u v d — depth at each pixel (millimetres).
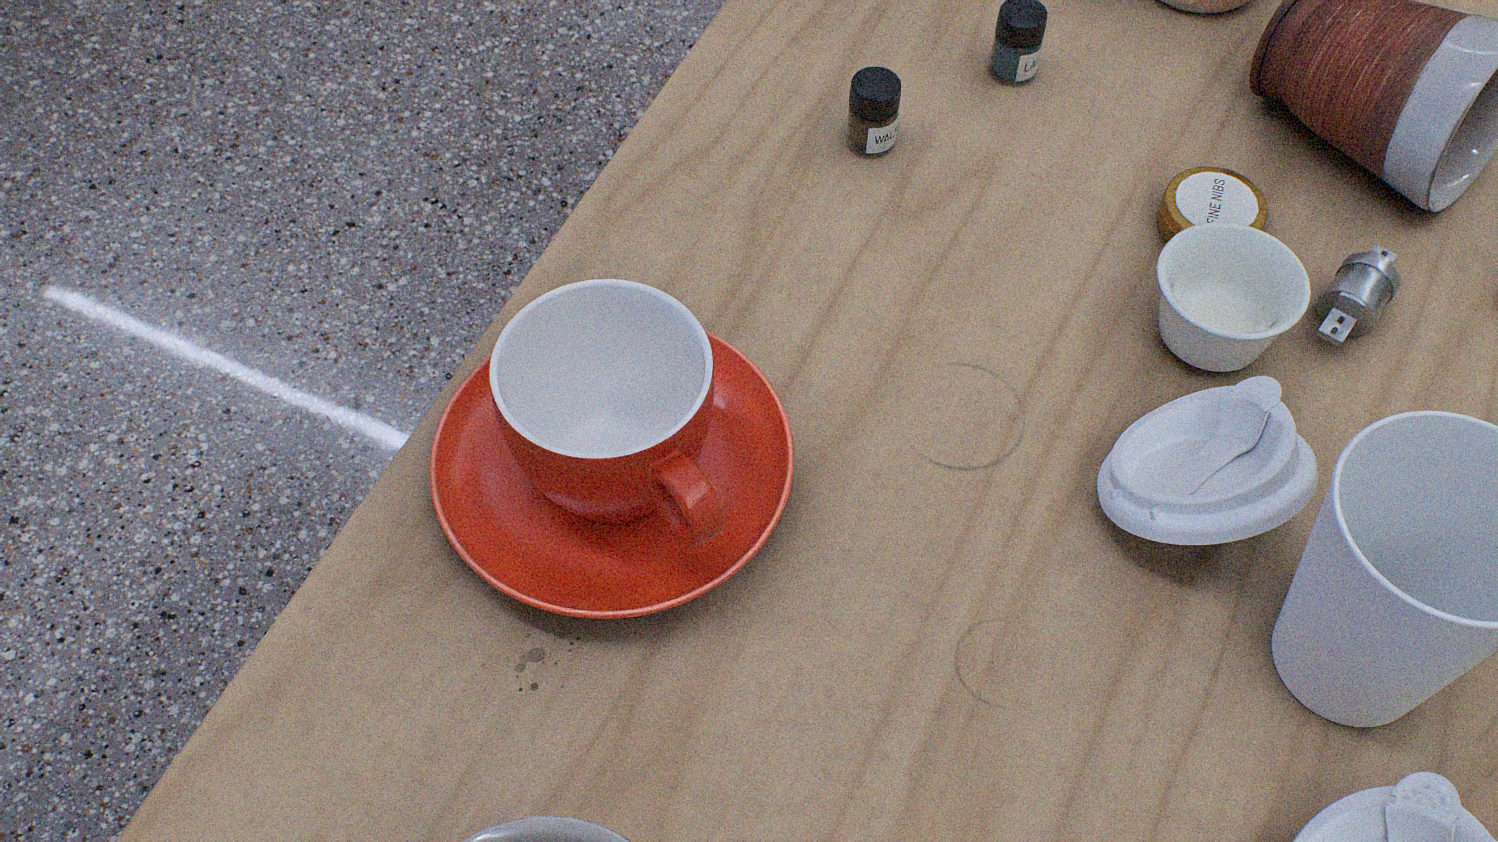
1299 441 639
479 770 597
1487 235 762
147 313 1816
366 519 662
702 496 574
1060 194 775
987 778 597
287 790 592
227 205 1916
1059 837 583
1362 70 734
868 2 858
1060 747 604
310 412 1736
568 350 646
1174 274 702
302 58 2072
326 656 624
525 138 1988
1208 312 719
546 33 2104
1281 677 620
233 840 580
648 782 595
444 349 1789
